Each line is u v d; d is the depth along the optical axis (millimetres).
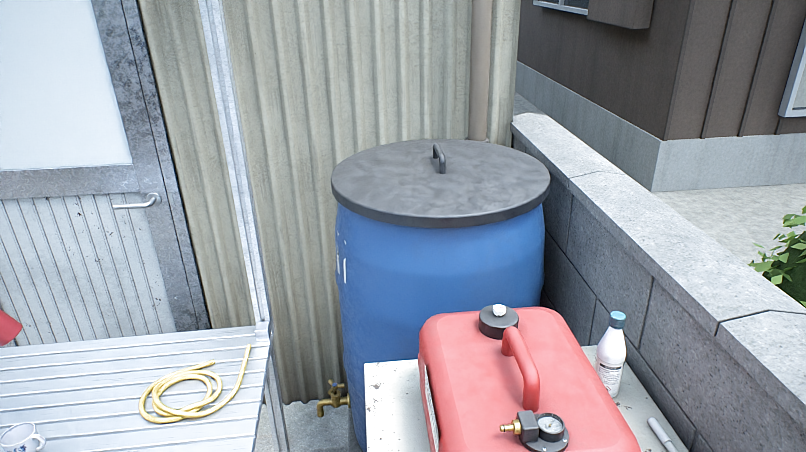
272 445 2074
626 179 1297
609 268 1165
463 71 1731
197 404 1188
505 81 1756
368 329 1347
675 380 937
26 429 1104
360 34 1654
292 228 1924
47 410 1215
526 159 1431
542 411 746
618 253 1119
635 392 1011
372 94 1739
